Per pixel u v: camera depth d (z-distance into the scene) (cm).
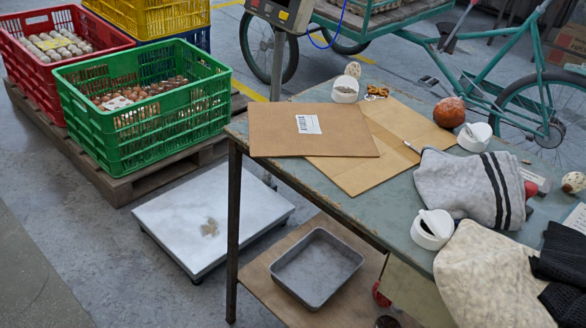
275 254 140.2
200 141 196.6
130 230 170.2
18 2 330.3
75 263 155.7
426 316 76.3
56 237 163.7
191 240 156.8
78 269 153.9
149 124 180.2
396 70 310.8
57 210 174.0
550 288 68.3
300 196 196.3
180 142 193.8
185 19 214.5
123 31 209.4
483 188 79.2
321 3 224.0
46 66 175.7
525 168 94.7
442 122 103.7
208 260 150.7
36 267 152.1
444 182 84.2
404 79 300.9
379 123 104.4
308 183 85.0
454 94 223.5
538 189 89.3
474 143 98.4
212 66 198.9
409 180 89.3
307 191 85.0
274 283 131.6
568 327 65.8
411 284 75.7
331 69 300.4
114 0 206.4
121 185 171.9
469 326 65.3
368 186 85.7
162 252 163.7
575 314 64.0
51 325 136.4
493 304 64.2
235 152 99.6
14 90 217.3
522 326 62.5
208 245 155.9
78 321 138.4
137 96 190.6
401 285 77.6
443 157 88.4
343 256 142.2
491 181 80.4
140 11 194.5
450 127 104.3
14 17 211.5
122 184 172.1
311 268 137.0
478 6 444.0
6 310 138.6
